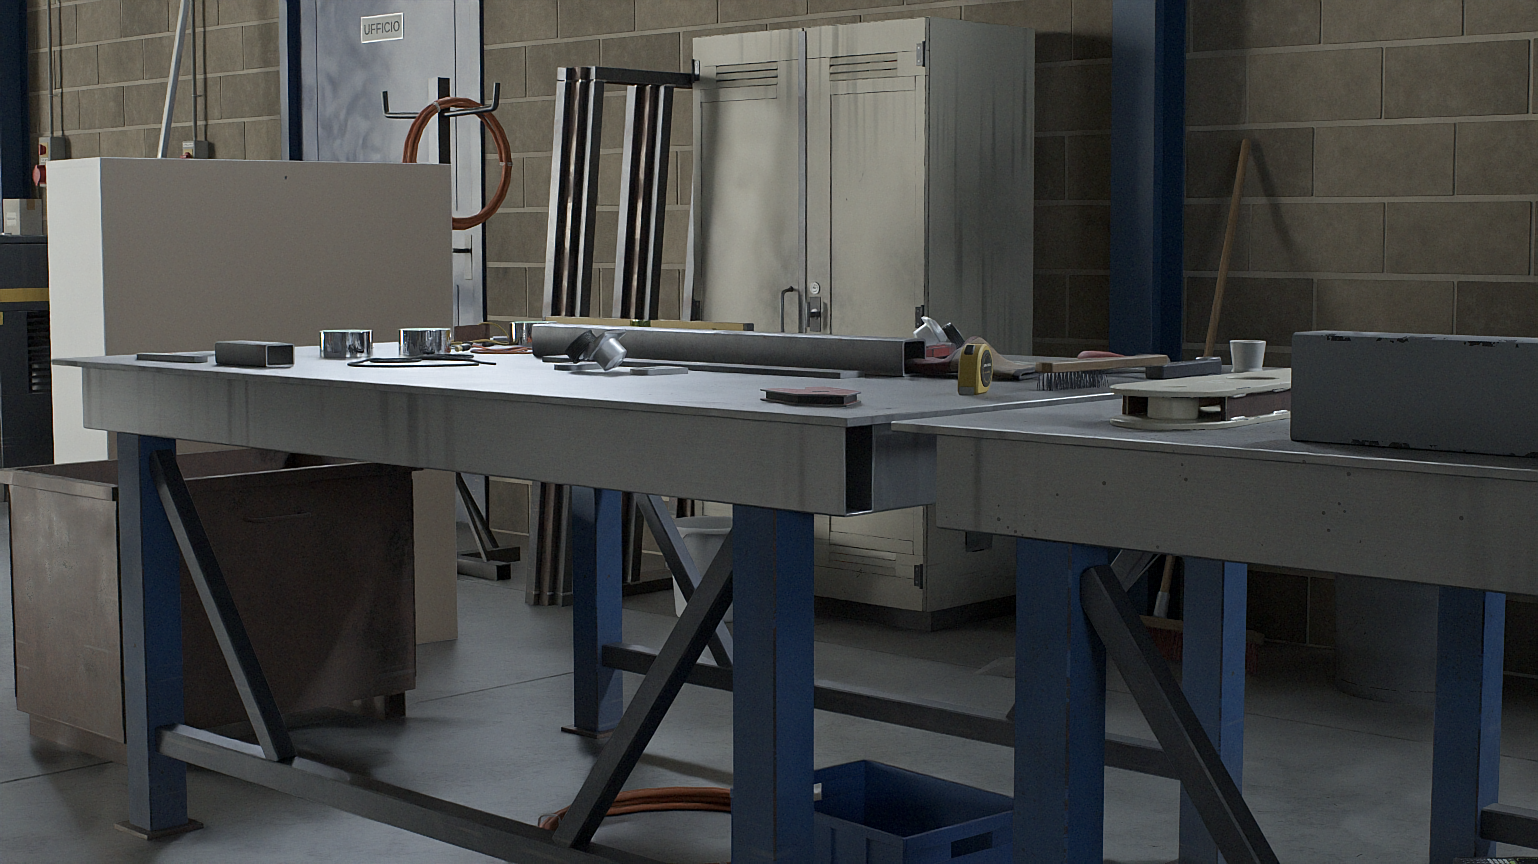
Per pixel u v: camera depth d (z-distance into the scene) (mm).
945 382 3333
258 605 4679
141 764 3987
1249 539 2352
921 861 3218
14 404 9010
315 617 4791
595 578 4764
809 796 2922
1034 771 2574
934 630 6071
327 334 4035
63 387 5448
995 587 6250
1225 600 3679
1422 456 2213
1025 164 6234
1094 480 2487
